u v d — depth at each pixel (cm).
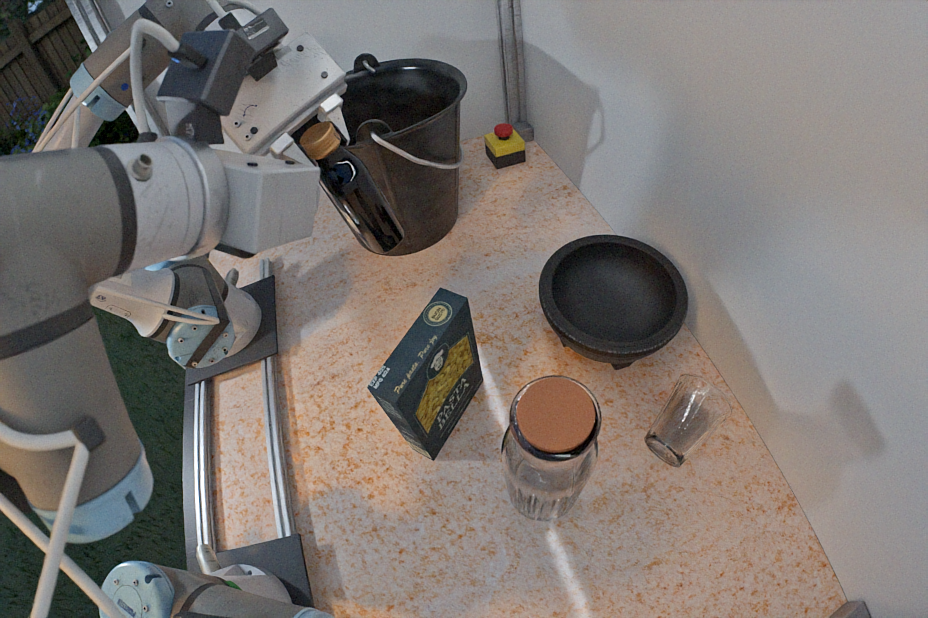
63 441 11.1
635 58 47.9
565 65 65.9
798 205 32.9
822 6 21.0
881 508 28.6
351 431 57.7
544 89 77.7
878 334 27.3
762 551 40.1
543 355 60.9
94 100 26.1
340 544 48.5
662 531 44.4
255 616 26.0
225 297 61.6
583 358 59.7
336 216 86.2
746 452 47.7
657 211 57.9
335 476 54.1
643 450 50.6
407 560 46.7
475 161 91.0
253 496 53.3
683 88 42.2
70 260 12.2
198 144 18.4
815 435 38.0
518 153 86.3
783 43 26.6
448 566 45.8
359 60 68.1
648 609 39.4
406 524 49.4
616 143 61.5
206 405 62.1
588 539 45.4
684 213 51.8
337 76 31.8
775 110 31.1
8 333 9.8
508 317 65.5
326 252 80.0
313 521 50.6
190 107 17.5
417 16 70.8
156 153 16.1
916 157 19.1
